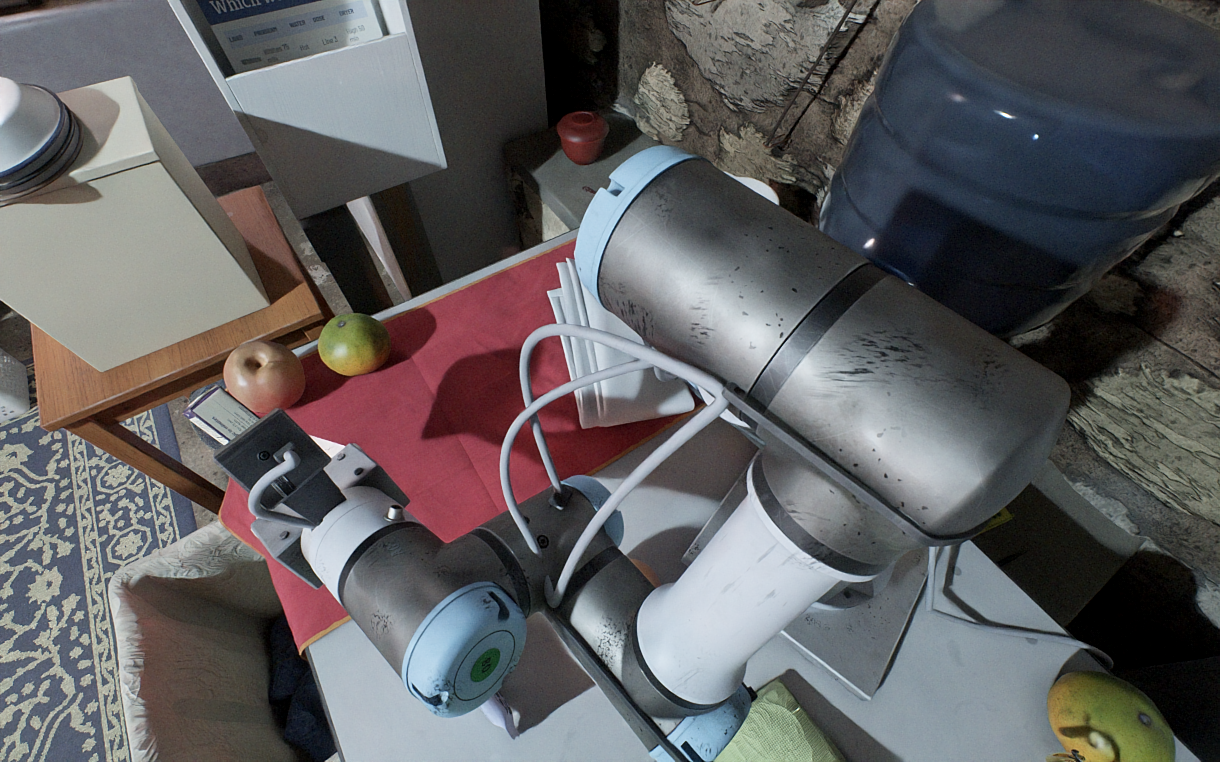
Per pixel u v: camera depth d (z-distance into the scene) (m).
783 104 0.890
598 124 1.121
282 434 0.297
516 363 0.657
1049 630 0.496
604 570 0.311
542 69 1.166
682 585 0.258
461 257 1.417
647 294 0.199
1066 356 0.708
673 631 0.258
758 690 0.460
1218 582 0.687
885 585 0.475
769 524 0.197
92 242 0.584
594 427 0.609
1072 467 0.773
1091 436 0.716
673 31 1.030
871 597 0.472
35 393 1.508
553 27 1.368
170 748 0.561
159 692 0.592
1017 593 0.514
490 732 0.447
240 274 0.703
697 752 0.265
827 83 0.818
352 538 0.306
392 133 0.849
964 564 0.529
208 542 0.672
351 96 0.776
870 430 0.157
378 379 0.640
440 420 0.611
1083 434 0.725
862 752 0.442
